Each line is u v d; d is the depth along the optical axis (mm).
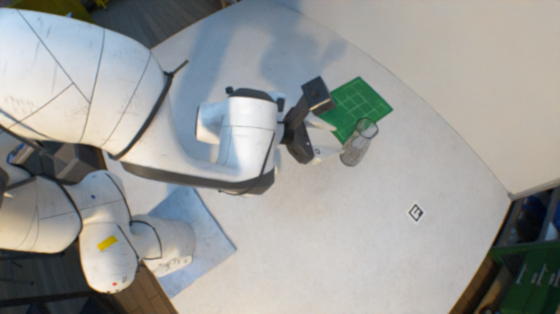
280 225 677
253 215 691
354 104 843
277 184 729
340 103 845
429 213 666
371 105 840
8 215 126
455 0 462
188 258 615
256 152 329
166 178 210
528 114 456
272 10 1137
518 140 533
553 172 440
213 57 982
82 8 2325
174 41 1066
